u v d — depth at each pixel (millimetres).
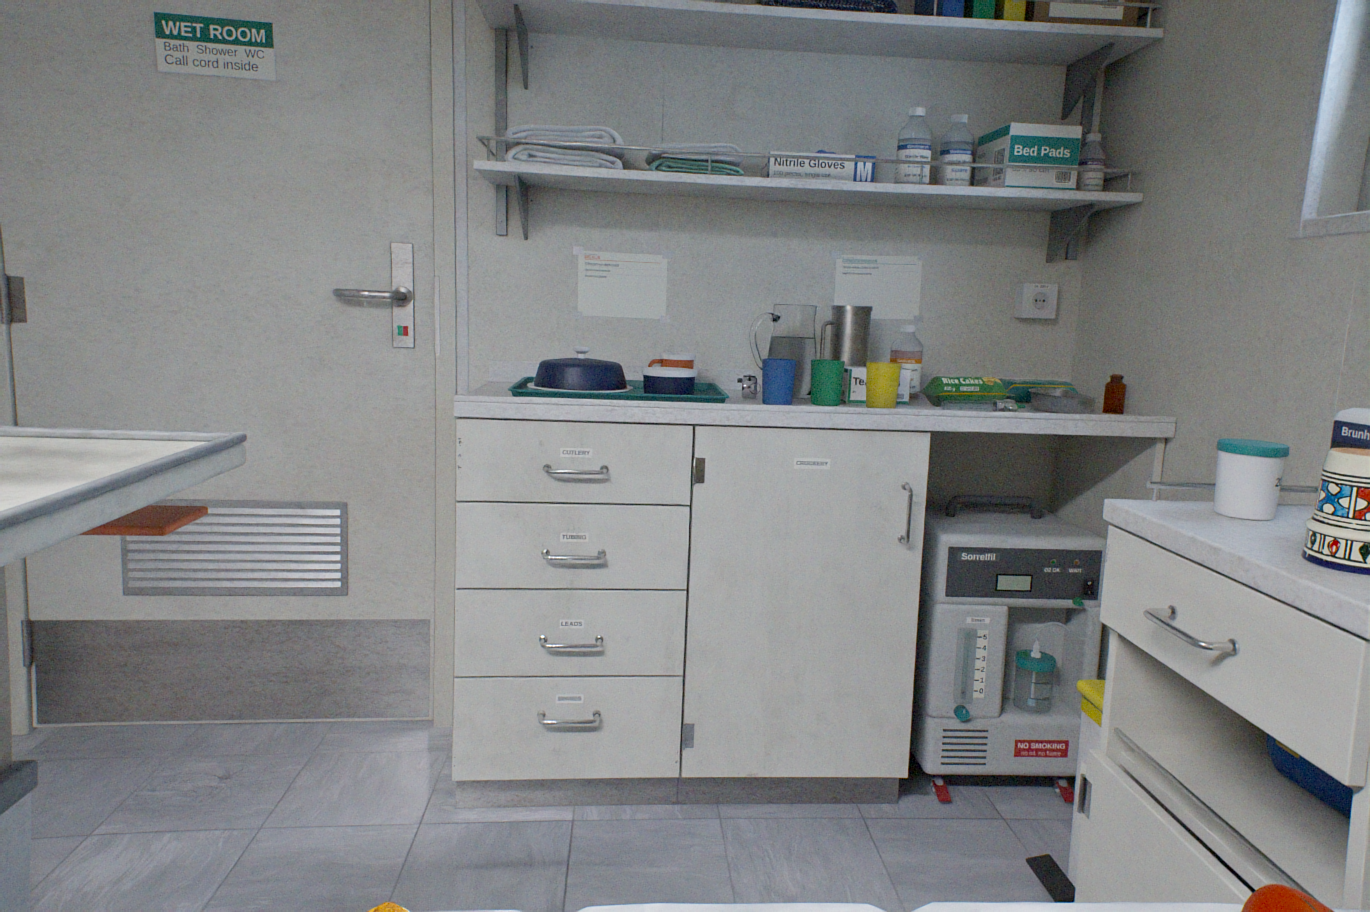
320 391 2186
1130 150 2108
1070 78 2203
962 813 2024
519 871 1757
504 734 1878
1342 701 875
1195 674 1086
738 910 637
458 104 2116
